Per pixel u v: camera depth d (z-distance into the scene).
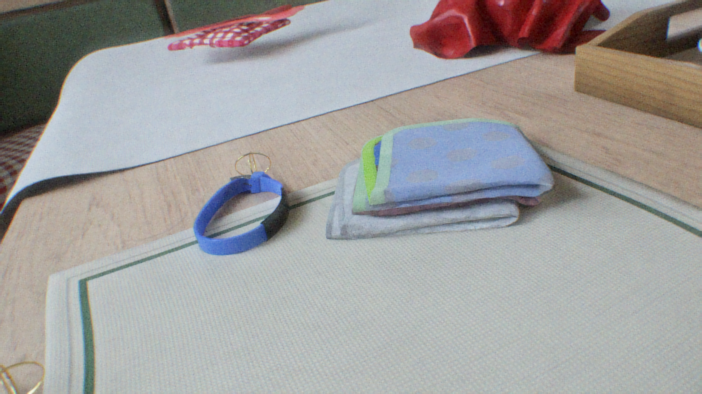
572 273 0.239
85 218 0.375
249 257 0.294
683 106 0.351
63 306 0.280
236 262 0.292
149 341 0.244
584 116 0.393
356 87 0.546
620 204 0.281
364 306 0.242
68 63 1.352
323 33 0.840
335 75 0.600
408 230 0.287
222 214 0.346
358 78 0.574
